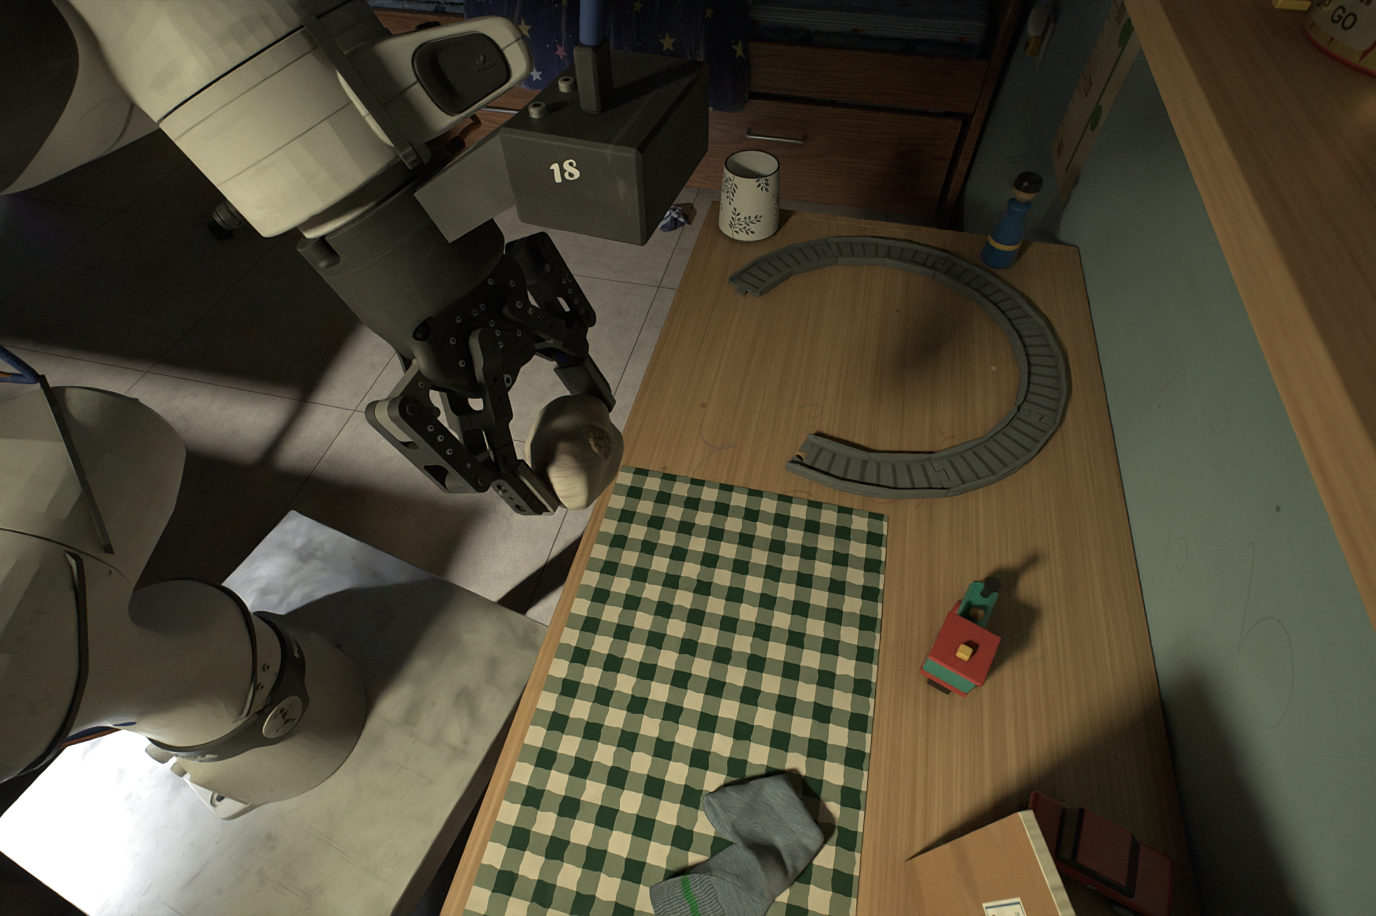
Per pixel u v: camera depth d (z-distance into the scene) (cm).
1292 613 45.2
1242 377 54.8
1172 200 71.5
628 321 176.0
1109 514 68.6
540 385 162.7
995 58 159.8
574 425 36.2
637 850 50.9
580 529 138.2
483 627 72.4
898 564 65.5
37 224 206.9
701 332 85.6
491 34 23.9
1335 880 38.6
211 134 22.0
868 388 79.5
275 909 57.1
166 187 218.9
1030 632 61.1
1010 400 78.1
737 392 79.3
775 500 70.0
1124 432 72.9
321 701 61.0
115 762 64.4
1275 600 46.9
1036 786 53.3
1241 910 44.9
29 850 60.0
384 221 25.1
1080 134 103.1
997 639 54.5
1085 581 64.1
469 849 51.2
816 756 54.9
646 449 74.4
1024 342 83.2
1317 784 40.9
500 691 68.2
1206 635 53.4
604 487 37.0
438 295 27.2
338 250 25.5
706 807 52.3
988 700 57.5
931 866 44.6
